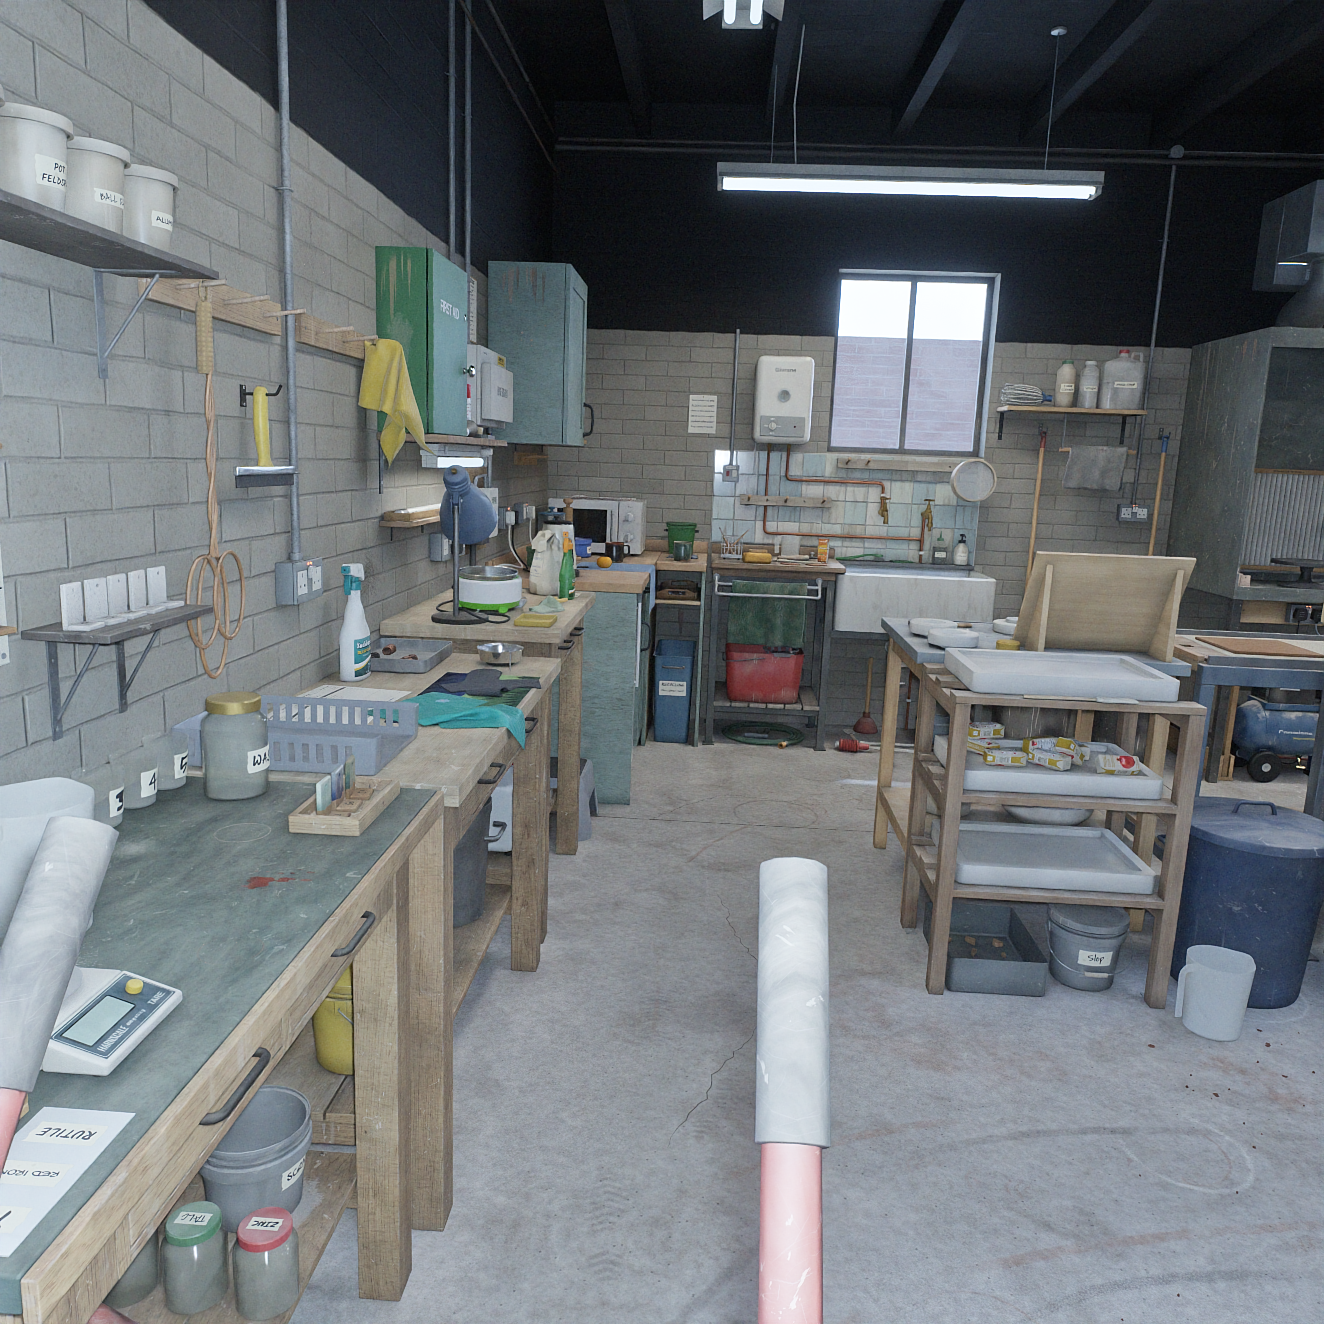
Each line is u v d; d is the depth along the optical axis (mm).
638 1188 1983
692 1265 1798
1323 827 2767
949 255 5123
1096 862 2830
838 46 4308
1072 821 3326
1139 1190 2031
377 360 2492
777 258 5172
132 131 1532
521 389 3917
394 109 2707
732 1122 2192
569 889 3337
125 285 1533
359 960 1588
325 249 2288
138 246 1299
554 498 5088
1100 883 2715
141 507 1604
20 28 1283
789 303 5208
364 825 1449
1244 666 3018
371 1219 1671
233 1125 1635
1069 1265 1831
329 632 2421
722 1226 1893
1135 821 3438
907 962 2932
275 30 1989
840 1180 2027
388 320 2640
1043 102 4632
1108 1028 2622
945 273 5187
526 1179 1996
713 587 4962
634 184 5147
